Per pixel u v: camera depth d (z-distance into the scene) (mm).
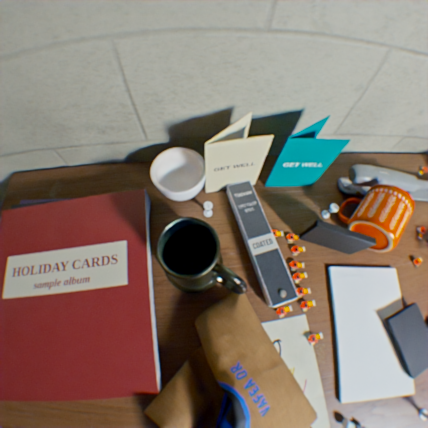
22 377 248
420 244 400
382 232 331
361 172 392
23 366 254
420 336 308
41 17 200
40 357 261
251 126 414
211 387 295
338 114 393
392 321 319
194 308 346
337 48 272
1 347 261
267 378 262
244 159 358
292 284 341
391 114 393
